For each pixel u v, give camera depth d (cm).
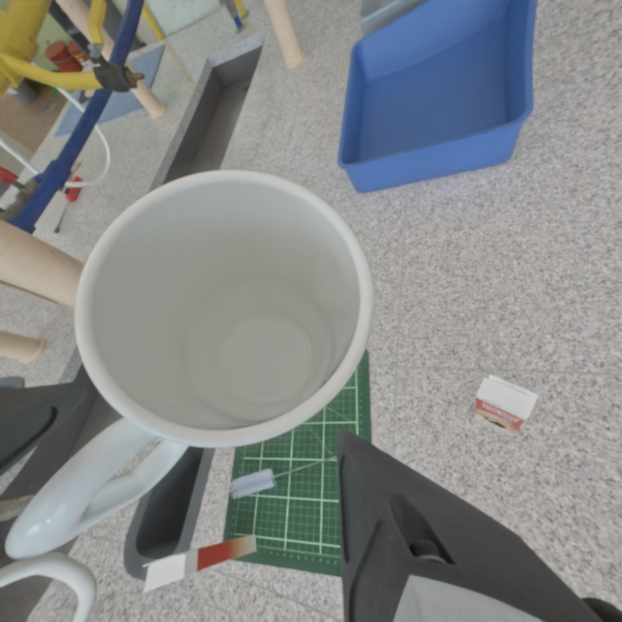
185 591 46.3
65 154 67.7
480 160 55.8
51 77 63.0
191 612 45.0
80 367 81.5
